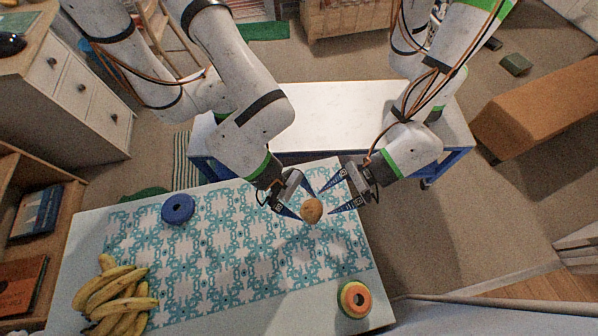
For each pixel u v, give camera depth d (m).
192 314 0.676
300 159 1.170
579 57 2.140
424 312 0.771
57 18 1.981
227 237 0.780
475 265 1.302
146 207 0.833
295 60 2.151
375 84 1.146
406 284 1.259
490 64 2.104
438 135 0.996
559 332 0.376
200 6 0.468
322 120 1.040
